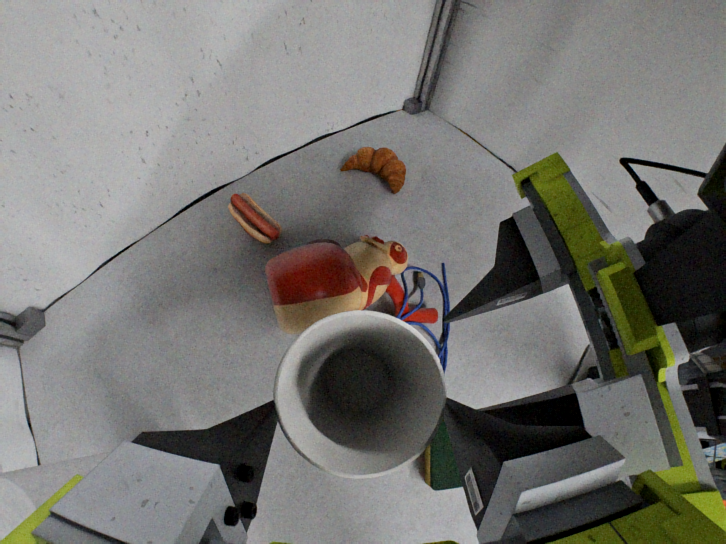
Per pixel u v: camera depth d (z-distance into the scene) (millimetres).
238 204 437
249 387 336
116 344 335
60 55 166
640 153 340
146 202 393
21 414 244
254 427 86
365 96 578
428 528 257
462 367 372
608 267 80
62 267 326
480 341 393
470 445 79
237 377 341
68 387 287
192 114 350
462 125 660
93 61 196
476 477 70
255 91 396
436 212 509
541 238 110
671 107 259
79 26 162
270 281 277
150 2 194
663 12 201
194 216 463
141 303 373
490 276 130
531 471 51
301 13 324
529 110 484
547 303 434
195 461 57
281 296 270
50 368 293
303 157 556
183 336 358
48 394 274
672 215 74
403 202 514
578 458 50
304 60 404
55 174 243
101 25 177
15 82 150
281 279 273
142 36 217
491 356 382
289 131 519
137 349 337
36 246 270
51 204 262
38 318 313
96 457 156
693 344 58
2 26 116
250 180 514
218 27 267
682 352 54
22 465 201
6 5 109
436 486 263
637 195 383
